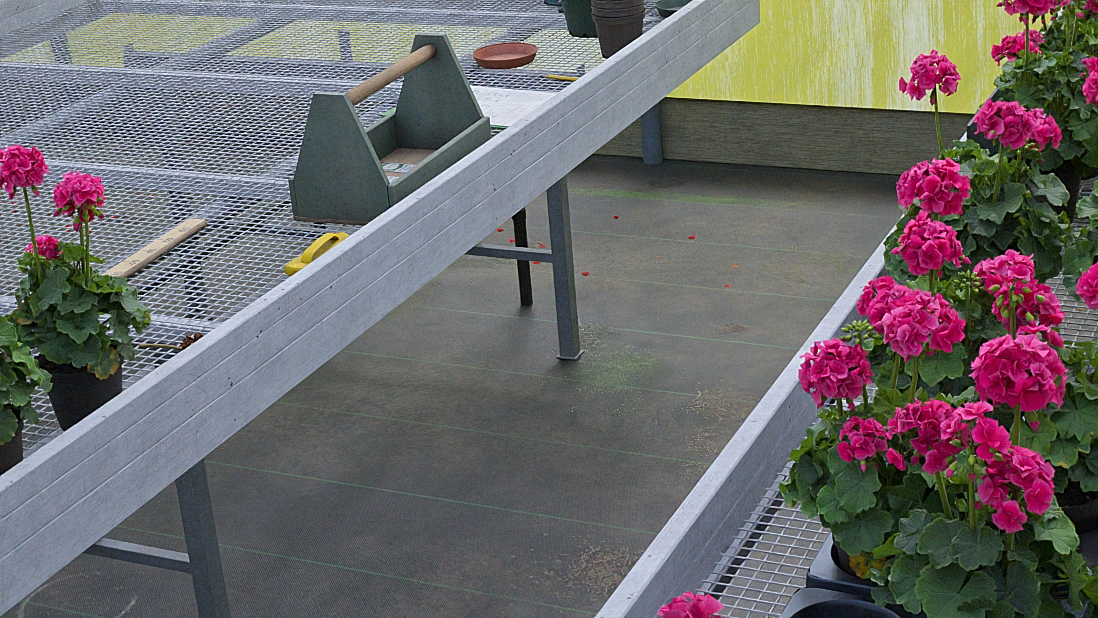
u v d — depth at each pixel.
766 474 2.097
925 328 1.665
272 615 3.402
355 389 4.294
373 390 4.281
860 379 1.732
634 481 3.771
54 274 2.302
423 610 3.376
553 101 3.329
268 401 2.554
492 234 5.184
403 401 4.213
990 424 1.506
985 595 1.532
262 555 3.610
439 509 3.726
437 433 4.047
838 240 4.931
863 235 4.951
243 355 2.487
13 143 3.638
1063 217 2.396
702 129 5.587
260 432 4.122
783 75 5.383
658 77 3.754
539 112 3.272
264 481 3.900
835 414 1.779
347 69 4.311
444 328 4.588
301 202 3.059
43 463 2.135
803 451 1.804
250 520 3.746
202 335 2.540
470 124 3.301
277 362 2.565
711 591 1.922
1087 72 2.743
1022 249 2.259
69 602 3.502
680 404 4.085
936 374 1.924
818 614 1.752
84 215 2.286
